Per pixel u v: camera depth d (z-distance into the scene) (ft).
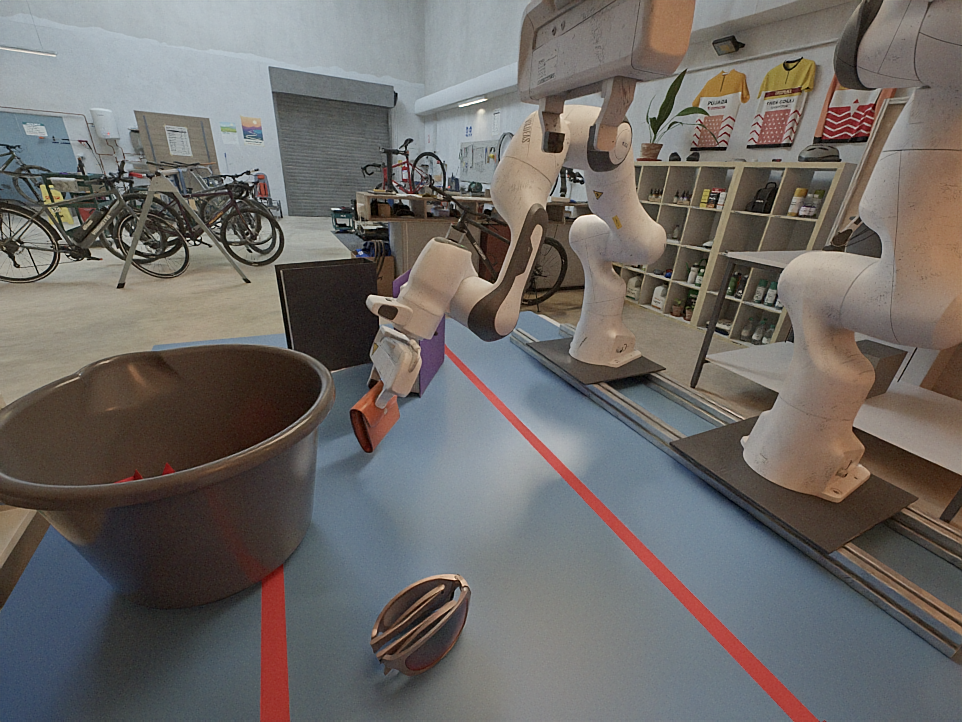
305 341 3.375
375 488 2.360
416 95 34.453
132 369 1.937
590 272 3.589
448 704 1.424
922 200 1.737
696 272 13.165
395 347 2.384
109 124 26.449
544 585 1.866
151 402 1.973
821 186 10.934
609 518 2.266
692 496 2.474
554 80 1.174
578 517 2.258
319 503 2.228
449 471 2.537
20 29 24.032
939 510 6.043
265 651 1.539
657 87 14.891
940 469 6.994
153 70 27.097
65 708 1.344
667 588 1.893
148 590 1.506
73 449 1.684
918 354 9.040
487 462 2.641
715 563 2.038
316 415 1.585
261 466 1.455
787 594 1.905
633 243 3.265
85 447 1.735
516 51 22.232
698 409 3.357
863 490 2.391
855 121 10.092
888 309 1.855
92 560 1.428
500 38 23.422
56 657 1.476
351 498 2.277
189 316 11.289
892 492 2.391
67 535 1.350
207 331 10.406
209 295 13.109
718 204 11.899
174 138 22.023
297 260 18.645
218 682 1.438
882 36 1.584
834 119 10.395
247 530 1.542
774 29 11.385
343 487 2.351
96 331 9.955
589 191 3.098
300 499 1.768
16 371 7.966
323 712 1.379
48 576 1.751
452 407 3.234
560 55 1.136
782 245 11.423
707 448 2.678
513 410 3.253
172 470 1.938
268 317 11.624
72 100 26.061
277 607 1.693
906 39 1.522
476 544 2.049
